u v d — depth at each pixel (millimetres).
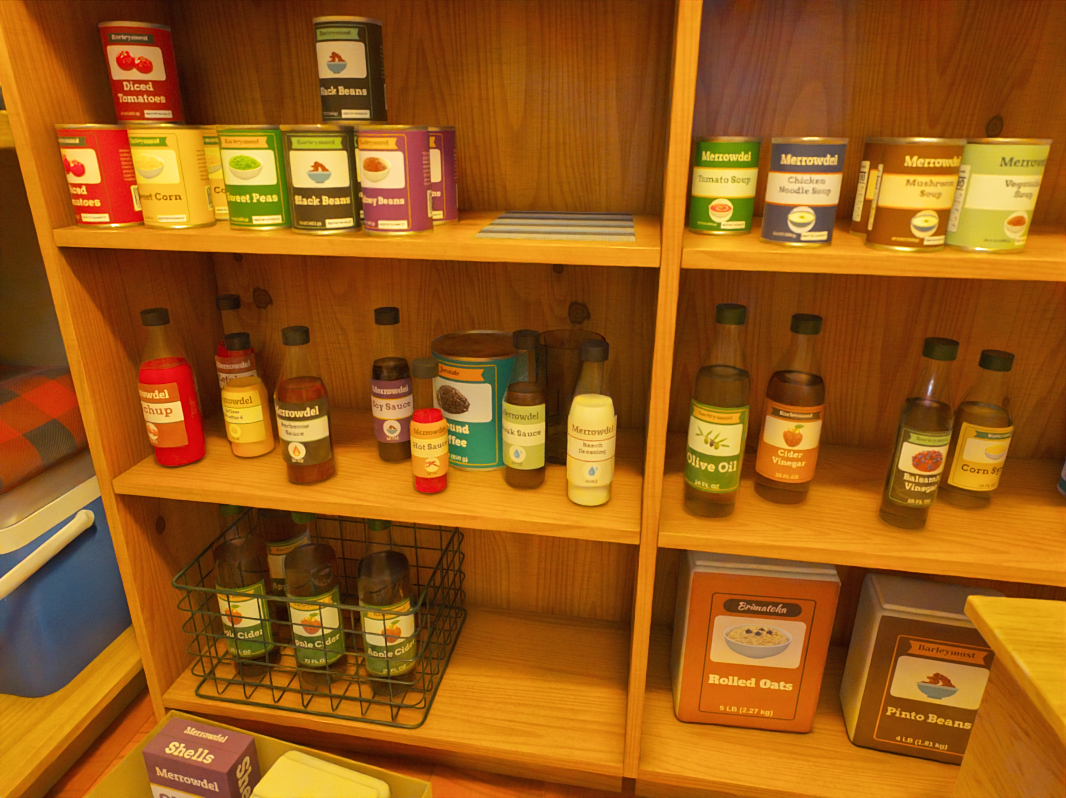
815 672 925
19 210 1100
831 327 958
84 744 1068
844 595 1101
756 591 892
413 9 907
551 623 1188
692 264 679
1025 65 814
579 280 996
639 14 865
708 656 937
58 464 976
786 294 953
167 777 851
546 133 933
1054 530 797
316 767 830
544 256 701
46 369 1065
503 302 1027
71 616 1047
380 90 800
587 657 1111
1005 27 805
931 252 655
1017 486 895
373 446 1002
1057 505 850
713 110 888
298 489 882
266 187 765
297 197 740
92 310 854
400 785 842
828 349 970
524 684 1057
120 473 919
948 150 622
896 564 753
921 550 758
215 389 1113
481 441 912
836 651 1126
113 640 1140
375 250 730
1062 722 506
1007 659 574
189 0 952
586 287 998
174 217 783
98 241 783
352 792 792
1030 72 816
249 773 864
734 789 903
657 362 718
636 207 947
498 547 1182
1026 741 586
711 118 892
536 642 1143
